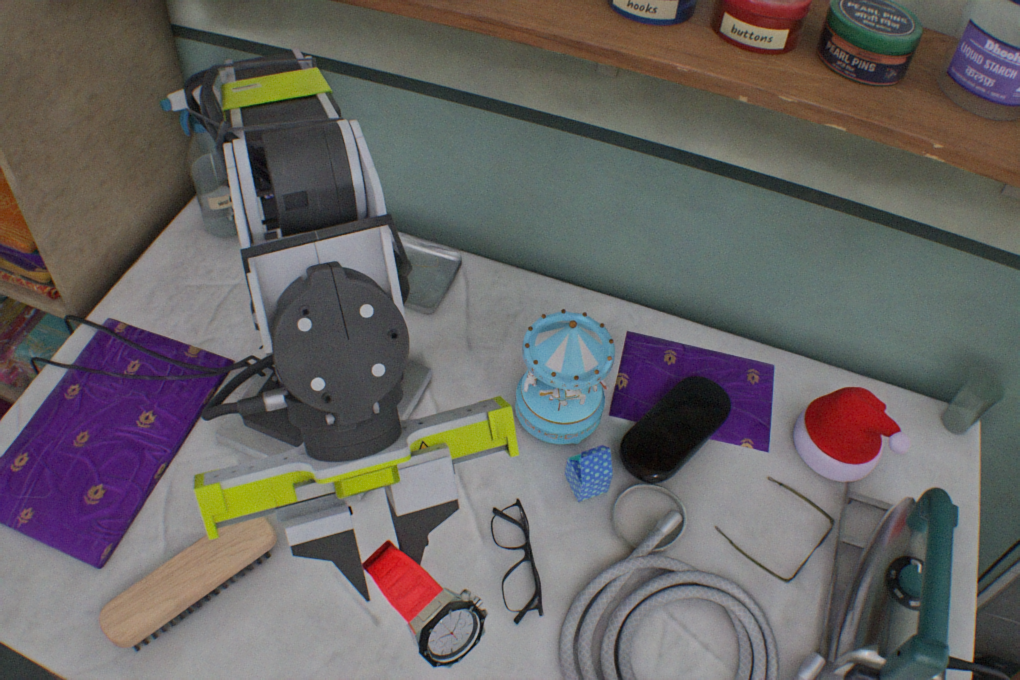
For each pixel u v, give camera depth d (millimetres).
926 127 628
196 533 879
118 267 1133
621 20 693
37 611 804
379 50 993
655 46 669
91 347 1020
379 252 410
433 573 872
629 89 915
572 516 926
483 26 690
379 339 380
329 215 424
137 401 974
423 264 1156
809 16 729
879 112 635
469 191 1112
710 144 930
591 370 899
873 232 933
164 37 1068
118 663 780
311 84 535
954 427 1035
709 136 923
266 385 974
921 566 810
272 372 986
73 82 933
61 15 875
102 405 966
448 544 895
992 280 916
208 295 1098
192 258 1140
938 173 848
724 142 921
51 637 788
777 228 980
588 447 985
